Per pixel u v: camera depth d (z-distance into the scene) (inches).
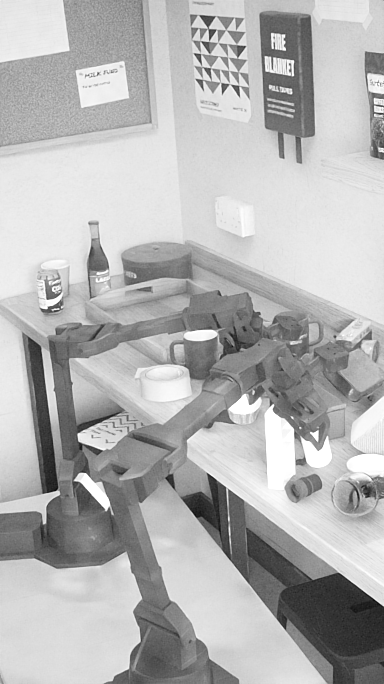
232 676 77.49
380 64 98.21
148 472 67.57
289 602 92.60
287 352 76.11
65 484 92.00
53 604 87.55
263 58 117.95
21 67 130.86
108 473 69.17
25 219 136.63
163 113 140.69
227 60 127.28
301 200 120.81
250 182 129.03
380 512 84.54
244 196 130.87
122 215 142.06
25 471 145.93
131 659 75.07
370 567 77.88
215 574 89.91
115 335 87.71
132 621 84.82
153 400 105.70
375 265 111.98
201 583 88.87
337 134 112.58
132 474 67.37
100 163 138.87
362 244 113.08
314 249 120.74
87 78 134.66
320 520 84.09
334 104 111.89
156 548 94.07
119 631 83.76
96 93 135.66
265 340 76.85
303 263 123.21
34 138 133.88
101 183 139.65
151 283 130.11
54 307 129.08
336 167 99.72
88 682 78.51
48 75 132.52
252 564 147.41
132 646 81.98
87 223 140.29
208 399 72.95
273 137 122.79
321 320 121.10
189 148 139.73
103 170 139.29
